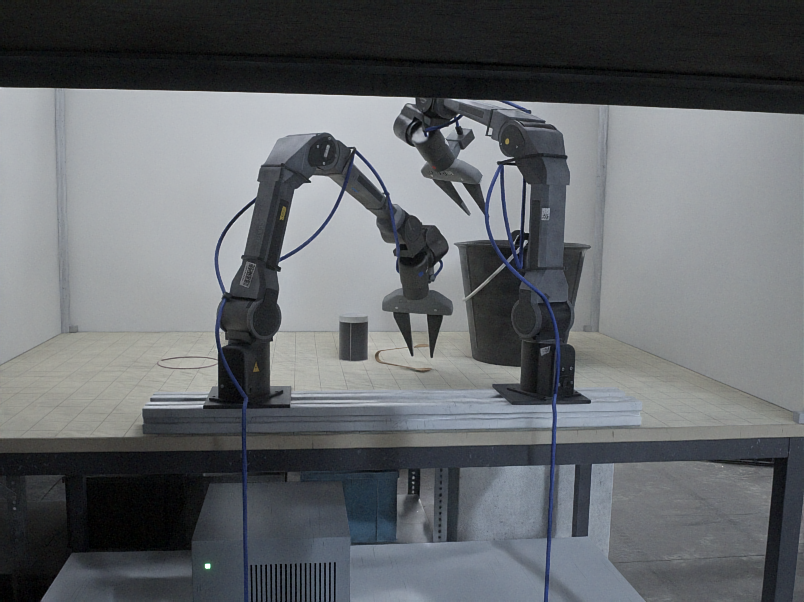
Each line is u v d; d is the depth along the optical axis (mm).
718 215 1618
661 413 1347
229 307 1207
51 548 2416
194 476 2416
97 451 1150
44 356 1759
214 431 1180
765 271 1452
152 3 332
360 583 2004
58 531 2553
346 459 1208
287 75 473
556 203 1235
